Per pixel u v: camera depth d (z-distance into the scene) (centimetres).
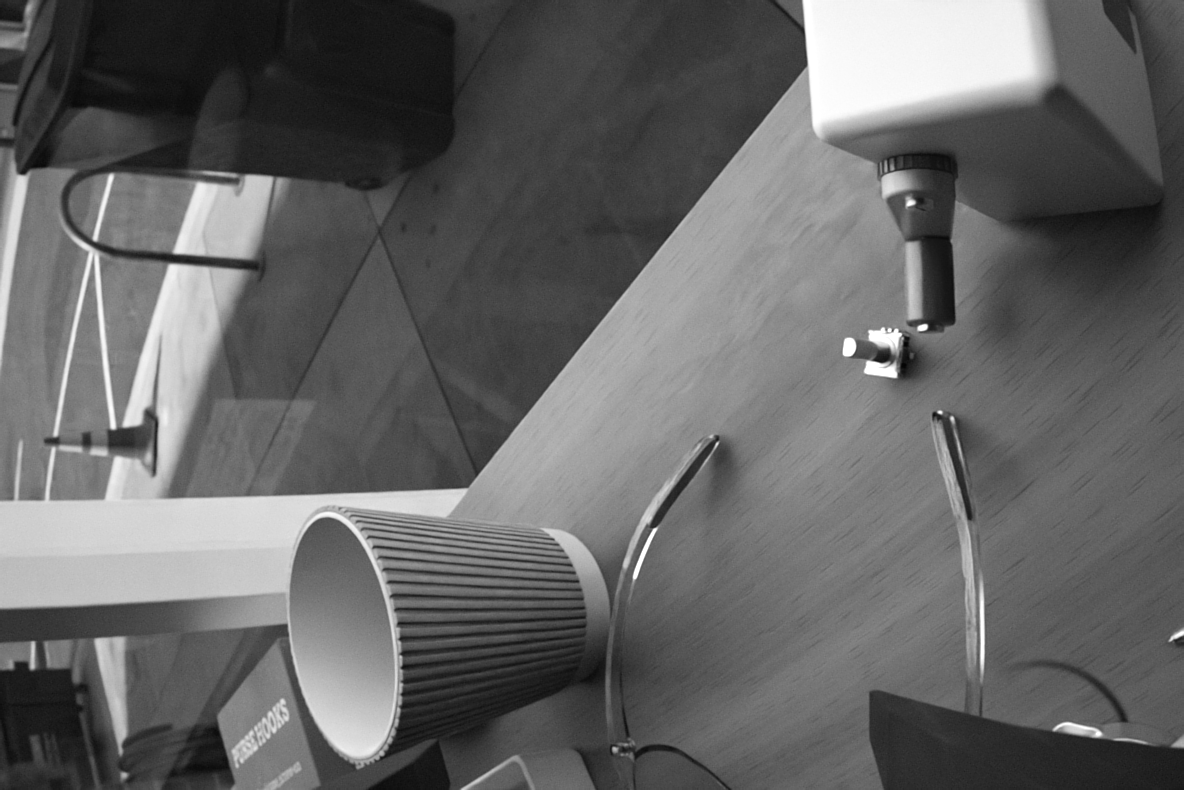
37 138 181.3
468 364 238.6
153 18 176.3
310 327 318.9
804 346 30.6
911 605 27.0
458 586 32.5
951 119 16.3
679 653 34.8
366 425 282.9
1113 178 18.8
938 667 26.0
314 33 211.9
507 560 35.2
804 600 30.3
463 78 244.8
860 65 17.5
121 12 170.1
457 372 242.6
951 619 25.8
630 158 192.2
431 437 252.3
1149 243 21.0
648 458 36.4
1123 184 19.2
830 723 29.1
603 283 198.5
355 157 243.9
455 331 243.8
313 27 211.7
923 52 16.3
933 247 23.5
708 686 33.5
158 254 332.5
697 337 34.5
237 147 221.5
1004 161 18.7
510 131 226.6
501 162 229.2
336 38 217.0
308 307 320.9
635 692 36.6
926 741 11.0
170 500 54.7
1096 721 21.6
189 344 443.7
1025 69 14.5
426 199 257.7
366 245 286.2
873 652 28.0
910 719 11.8
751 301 32.5
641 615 36.5
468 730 46.2
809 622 30.1
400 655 29.8
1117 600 21.5
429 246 255.5
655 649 35.8
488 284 232.3
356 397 288.7
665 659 35.4
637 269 190.3
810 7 18.4
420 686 30.2
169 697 494.4
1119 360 21.8
